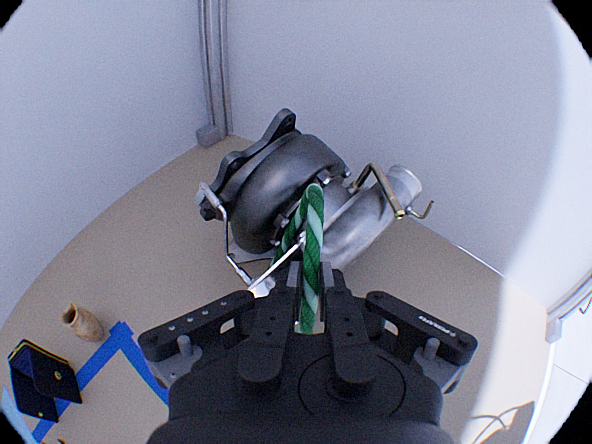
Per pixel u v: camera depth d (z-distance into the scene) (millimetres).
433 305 304
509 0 84
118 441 150
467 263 351
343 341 71
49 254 300
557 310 223
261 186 229
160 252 345
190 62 394
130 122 361
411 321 84
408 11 200
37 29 95
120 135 356
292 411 51
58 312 250
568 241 191
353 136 387
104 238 352
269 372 57
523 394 169
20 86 132
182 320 90
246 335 111
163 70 357
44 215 271
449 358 65
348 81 327
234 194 261
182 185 442
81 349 224
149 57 316
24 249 241
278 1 284
